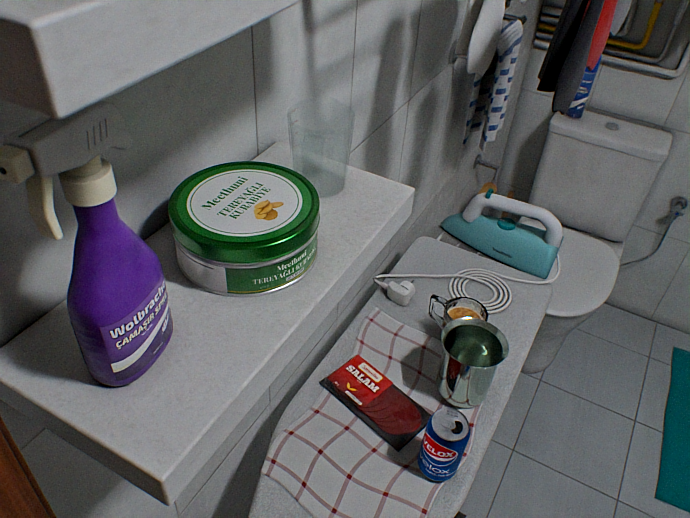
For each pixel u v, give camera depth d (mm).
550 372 2226
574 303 1847
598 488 1883
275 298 568
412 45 1098
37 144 335
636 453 1984
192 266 563
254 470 1165
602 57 1971
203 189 592
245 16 322
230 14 311
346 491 923
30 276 515
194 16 288
